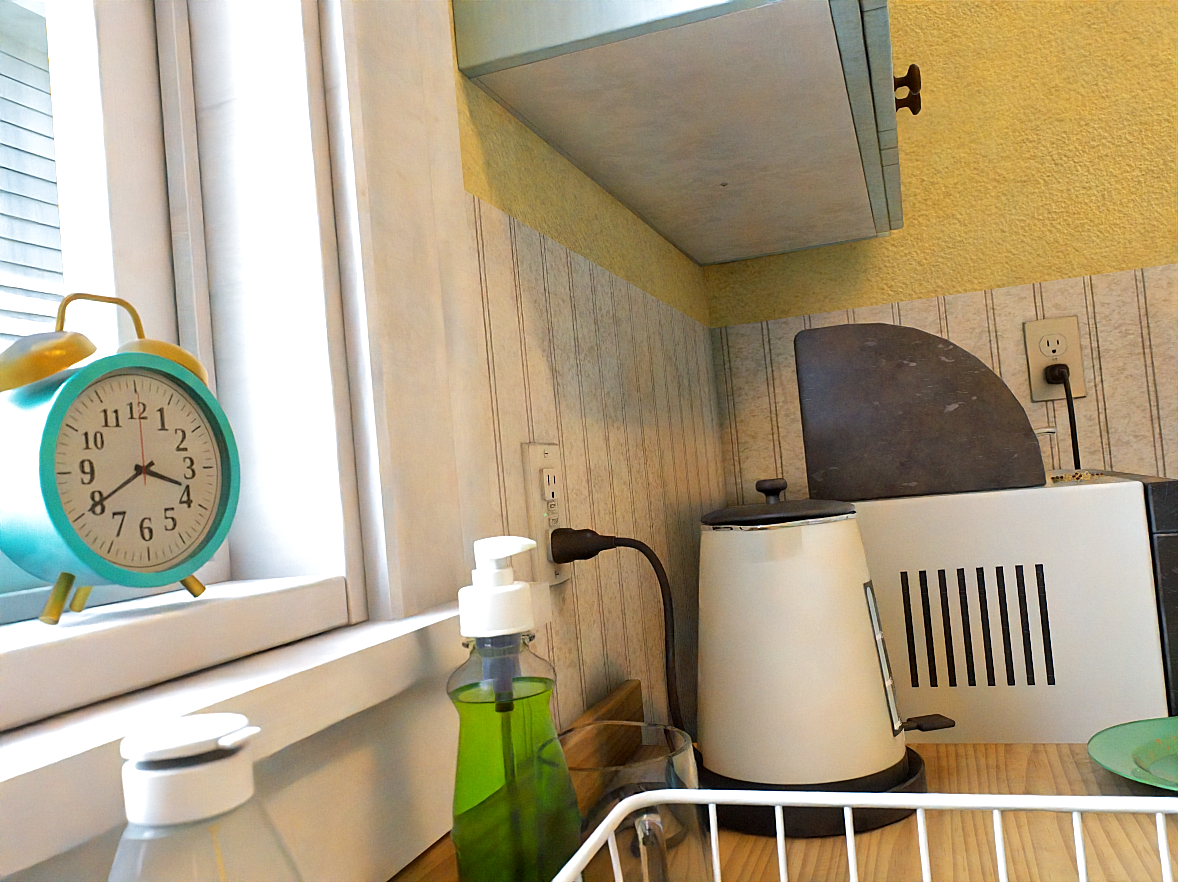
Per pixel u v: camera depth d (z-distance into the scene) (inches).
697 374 53.27
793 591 26.09
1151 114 50.30
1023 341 52.36
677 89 29.83
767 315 56.99
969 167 53.29
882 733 26.20
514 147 30.57
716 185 40.49
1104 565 31.38
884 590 33.67
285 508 20.09
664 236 48.53
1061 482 34.71
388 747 19.03
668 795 16.98
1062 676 31.78
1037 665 32.04
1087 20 51.32
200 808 9.46
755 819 25.50
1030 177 52.25
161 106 20.68
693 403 51.58
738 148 35.98
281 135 20.15
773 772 25.75
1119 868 21.57
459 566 22.92
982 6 53.07
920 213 54.14
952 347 34.42
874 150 37.70
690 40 26.47
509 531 27.27
